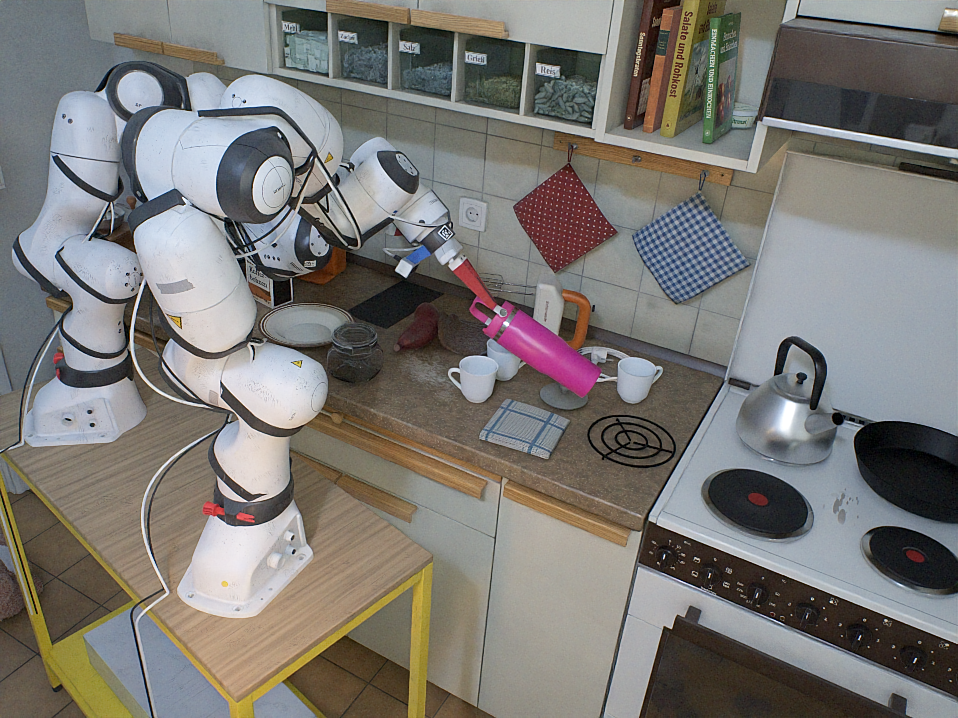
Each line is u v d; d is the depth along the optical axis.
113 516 1.342
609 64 1.392
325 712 2.010
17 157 2.301
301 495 1.422
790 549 1.373
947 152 1.067
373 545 1.325
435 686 2.099
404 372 1.795
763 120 1.165
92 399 1.493
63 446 1.498
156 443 1.525
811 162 1.568
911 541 1.392
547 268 2.008
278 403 1.071
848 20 1.189
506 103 1.561
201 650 1.119
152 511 1.360
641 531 1.457
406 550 1.320
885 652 1.301
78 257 1.361
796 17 1.215
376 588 1.242
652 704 1.806
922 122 1.076
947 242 1.506
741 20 1.542
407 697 2.064
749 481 1.511
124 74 1.280
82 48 2.375
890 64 1.067
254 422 1.094
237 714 1.080
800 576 1.317
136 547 1.284
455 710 2.040
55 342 2.598
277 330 1.879
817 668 1.377
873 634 1.298
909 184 1.499
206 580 1.181
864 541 1.393
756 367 1.794
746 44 1.555
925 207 1.501
